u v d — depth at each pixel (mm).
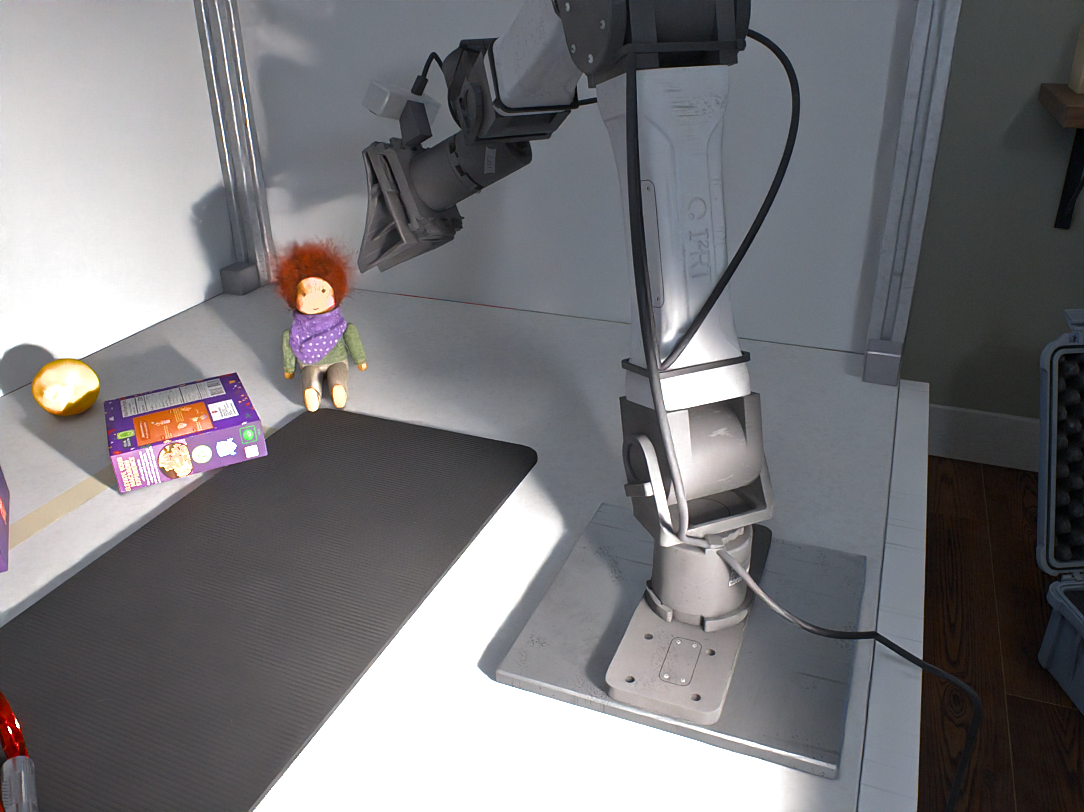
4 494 724
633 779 474
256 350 1040
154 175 1088
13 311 936
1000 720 1392
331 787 473
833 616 574
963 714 1407
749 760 484
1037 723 1383
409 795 467
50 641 575
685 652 533
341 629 583
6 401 927
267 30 1119
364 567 645
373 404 901
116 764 482
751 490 557
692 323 500
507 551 667
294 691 532
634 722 508
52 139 946
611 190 1030
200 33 1114
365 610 600
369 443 817
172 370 992
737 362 519
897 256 905
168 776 475
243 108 1167
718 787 468
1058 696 1434
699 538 527
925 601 1665
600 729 507
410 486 746
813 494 730
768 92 916
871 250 942
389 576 634
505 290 1144
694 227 496
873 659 558
